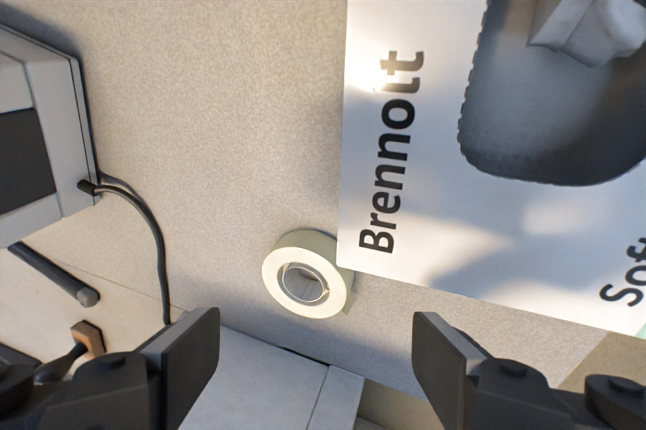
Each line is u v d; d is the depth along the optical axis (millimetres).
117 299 315
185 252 241
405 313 198
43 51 173
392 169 101
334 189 170
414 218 108
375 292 198
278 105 157
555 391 67
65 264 315
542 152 105
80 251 292
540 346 177
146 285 283
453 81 84
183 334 82
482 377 63
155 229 232
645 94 91
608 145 99
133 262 272
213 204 206
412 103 90
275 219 195
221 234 217
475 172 94
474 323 184
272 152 171
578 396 66
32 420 55
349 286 185
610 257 93
